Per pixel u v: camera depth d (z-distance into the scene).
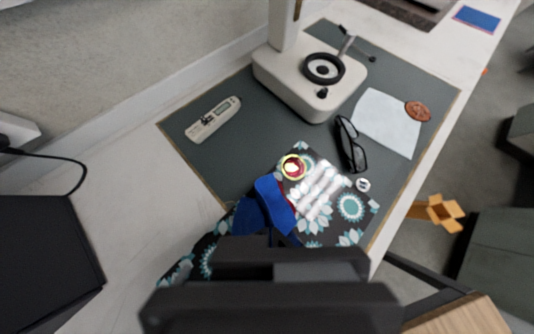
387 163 0.287
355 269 0.063
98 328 0.187
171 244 0.225
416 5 0.479
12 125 0.184
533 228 0.743
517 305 0.623
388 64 0.403
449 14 0.518
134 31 0.227
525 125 1.153
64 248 0.192
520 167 1.218
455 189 1.129
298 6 0.242
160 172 0.268
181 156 0.281
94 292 0.185
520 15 2.208
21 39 0.166
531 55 1.825
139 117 0.311
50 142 0.238
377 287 0.050
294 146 0.295
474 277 0.775
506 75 1.665
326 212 0.248
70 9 0.175
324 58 0.306
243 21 0.346
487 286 0.720
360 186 0.264
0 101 0.184
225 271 0.067
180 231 0.232
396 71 0.393
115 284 0.204
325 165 0.281
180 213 0.242
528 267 0.670
